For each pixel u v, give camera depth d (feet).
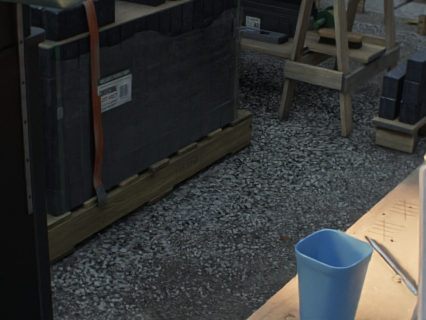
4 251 4.336
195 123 9.733
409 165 10.395
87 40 7.884
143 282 7.958
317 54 11.839
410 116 10.546
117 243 8.600
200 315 7.509
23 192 4.383
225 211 9.256
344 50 10.811
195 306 7.626
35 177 4.453
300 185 9.868
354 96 12.519
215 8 9.504
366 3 18.508
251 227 8.896
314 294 2.771
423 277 2.555
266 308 3.065
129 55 8.457
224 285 7.936
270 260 8.341
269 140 10.995
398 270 3.258
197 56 9.436
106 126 8.429
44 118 7.797
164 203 9.388
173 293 7.782
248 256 8.414
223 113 10.167
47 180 8.040
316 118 11.646
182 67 9.238
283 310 3.056
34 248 4.571
